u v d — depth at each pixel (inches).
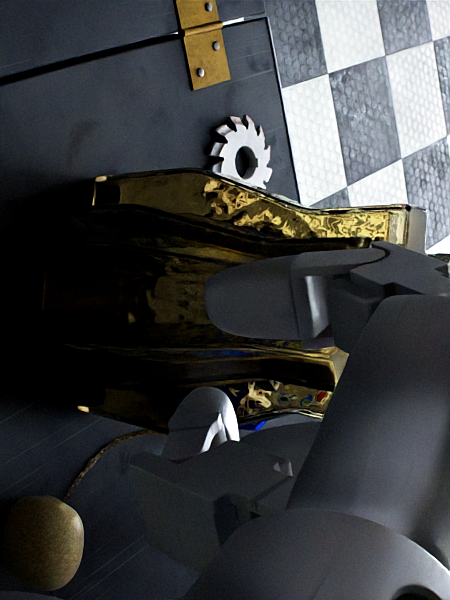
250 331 11.35
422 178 108.87
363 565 6.17
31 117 19.50
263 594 5.91
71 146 20.41
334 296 10.42
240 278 11.25
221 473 8.94
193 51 23.07
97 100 20.88
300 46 89.15
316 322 11.17
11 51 18.94
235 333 11.52
